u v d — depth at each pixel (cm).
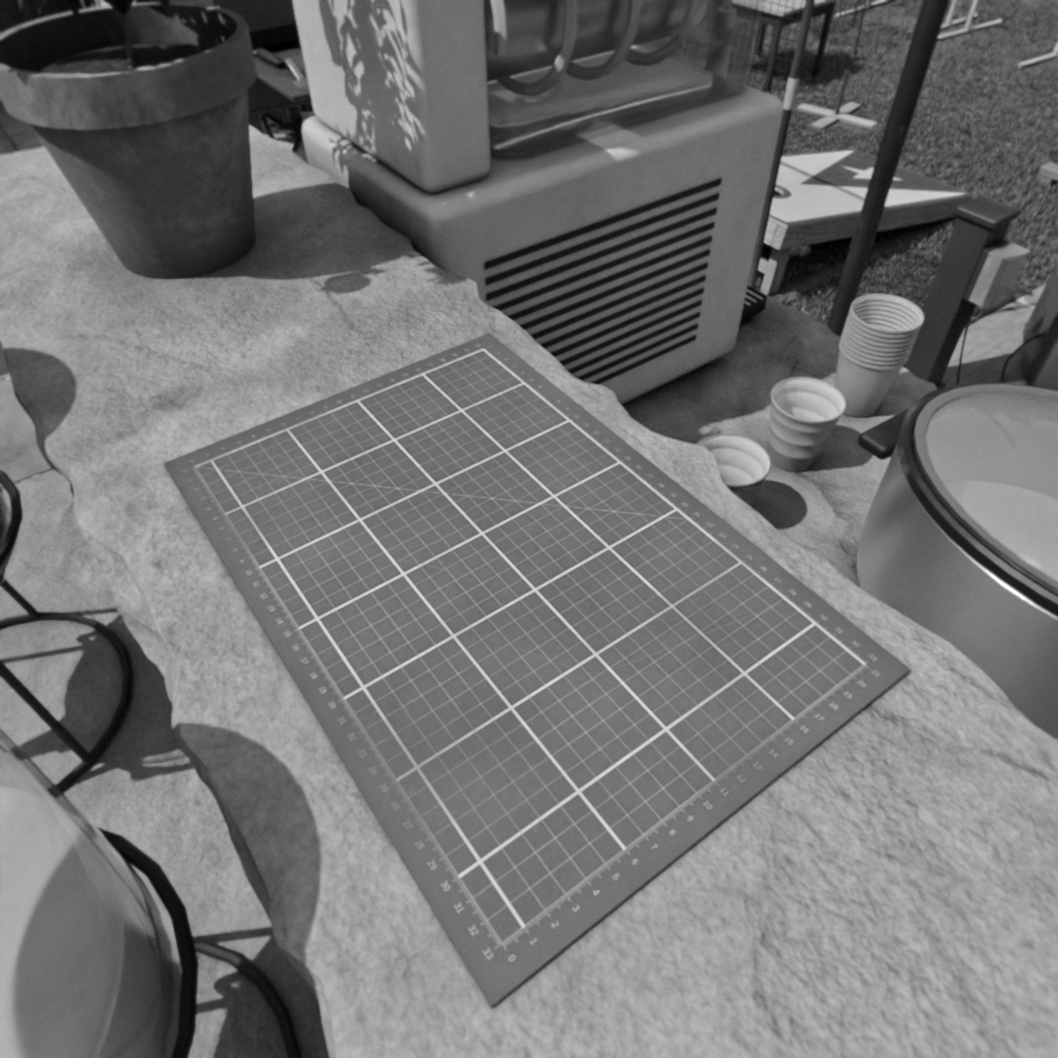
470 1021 28.3
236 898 62.1
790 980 29.1
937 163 371.9
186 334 59.2
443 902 30.9
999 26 515.7
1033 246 312.3
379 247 68.2
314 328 59.6
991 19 529.2
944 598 64.6
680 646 39.0
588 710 36.6
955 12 543.0
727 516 45.5
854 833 32.8
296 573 42.6
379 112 68.3
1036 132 394.6
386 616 40.5
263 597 41.5
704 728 35.9
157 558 43.8
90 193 59.1
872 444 75.1
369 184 73.8
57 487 94.9
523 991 29.0
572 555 43.2
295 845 32.7
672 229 84.6
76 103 52.2
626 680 37.7
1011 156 372.4
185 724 36.7
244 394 54.0
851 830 32.9
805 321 114.1
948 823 33.0
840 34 510.0
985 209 211.6
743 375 105.3
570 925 30.2
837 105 409.7
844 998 28.7
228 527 45.0
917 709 36.7
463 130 65.9
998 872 31.6
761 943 30.0
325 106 76.8
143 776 69.2
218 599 41.7
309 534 44.5
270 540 44.3
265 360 56.8
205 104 55.4
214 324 60.1
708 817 33.1
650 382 98.7
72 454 49.9
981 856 32.1
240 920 61.0
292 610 40.8
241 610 41.2
